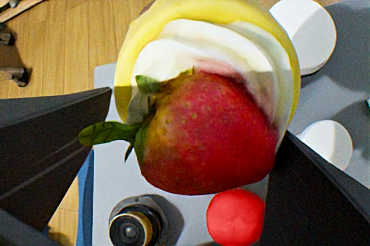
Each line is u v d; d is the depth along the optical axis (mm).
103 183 330
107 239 296
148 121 76
